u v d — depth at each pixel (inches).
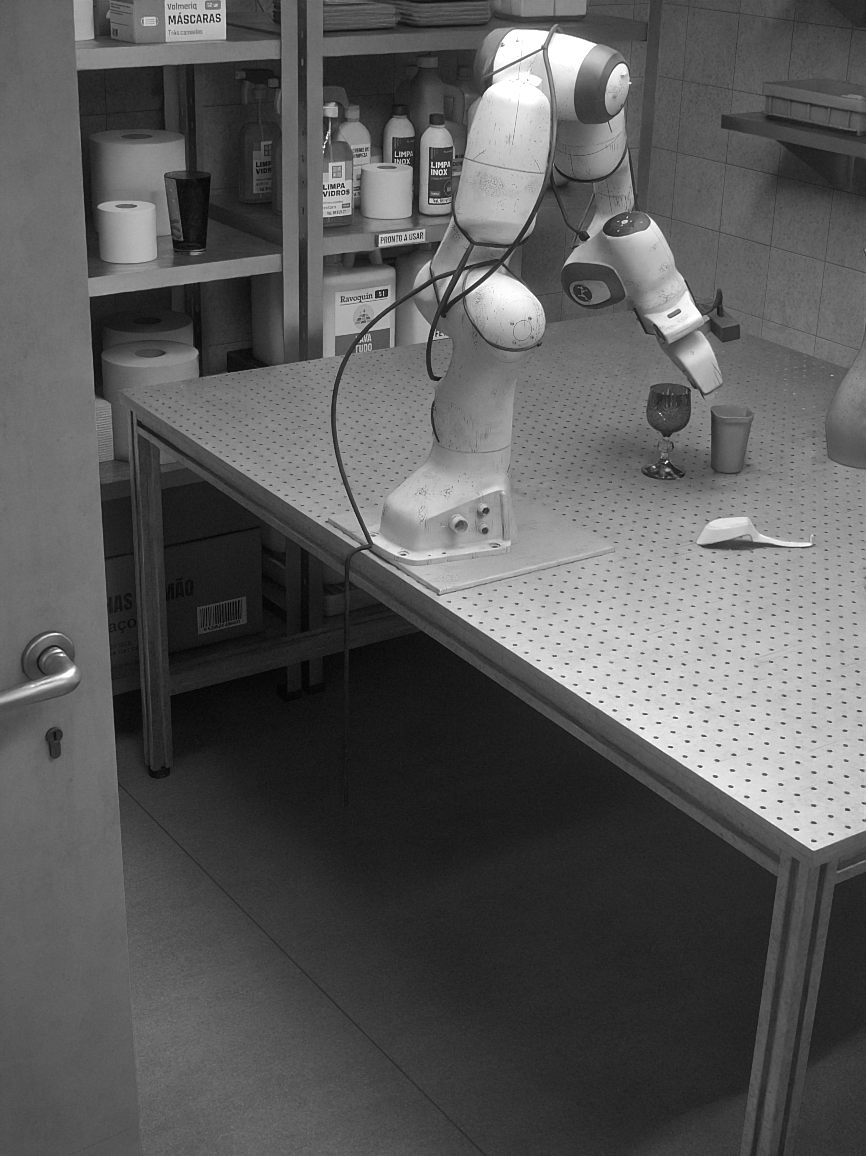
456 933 113.01
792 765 72.65
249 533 136.27
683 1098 98.57
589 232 101.45
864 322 153.21
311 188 126.28
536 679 80.93
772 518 99.39
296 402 117.25
